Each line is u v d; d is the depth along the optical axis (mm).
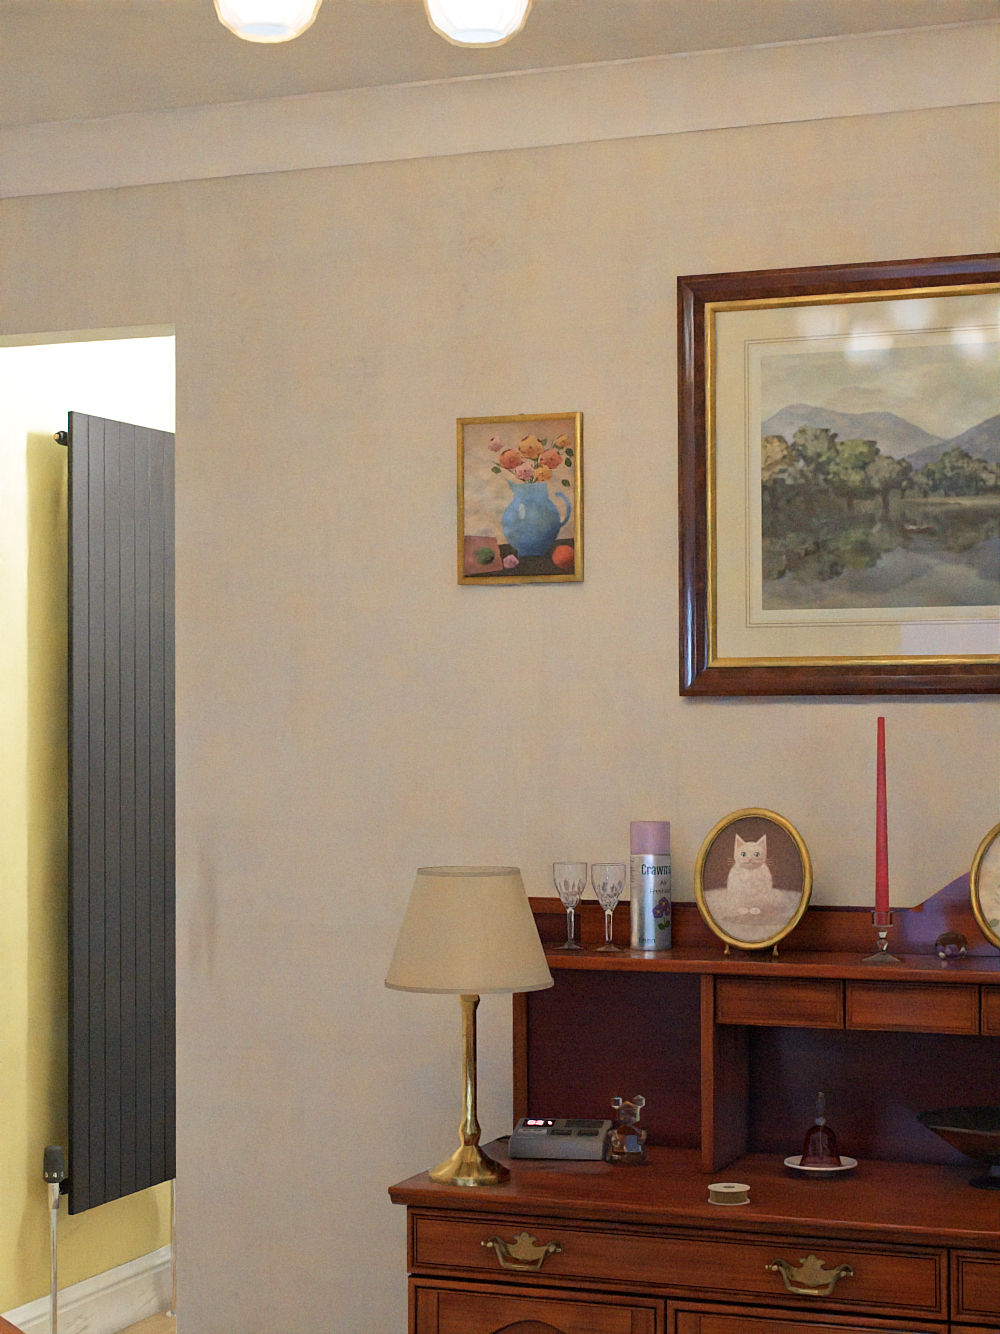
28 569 5410
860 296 3791
